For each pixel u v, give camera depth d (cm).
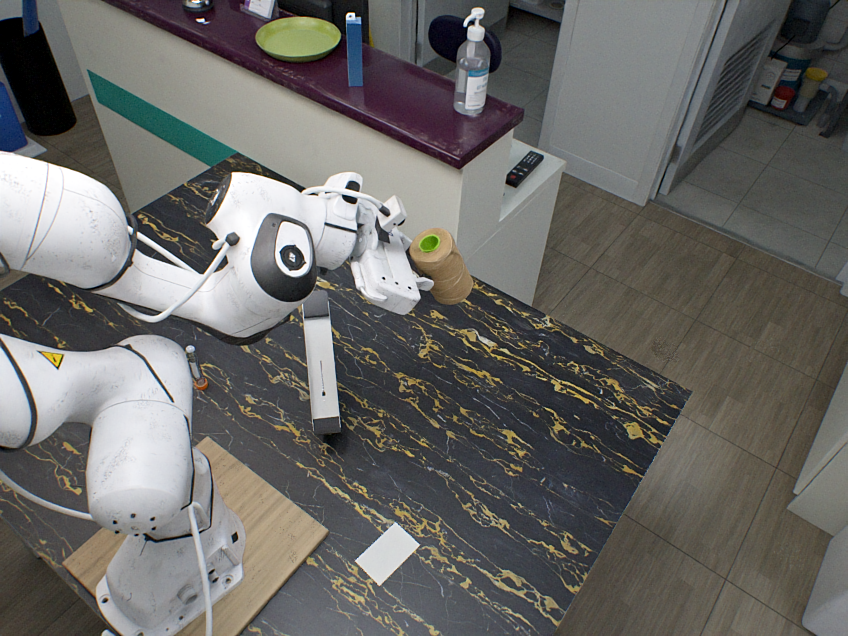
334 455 119.0
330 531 109.4
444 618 100.9
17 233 62.3
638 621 181.2
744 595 187.1
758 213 305.3
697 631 180.1
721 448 219.4
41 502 89.3
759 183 321.2
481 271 181.0
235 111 184.3
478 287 149.1
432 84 158.0
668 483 210.0
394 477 116.5
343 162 167.7
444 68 374.7
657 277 273.8
